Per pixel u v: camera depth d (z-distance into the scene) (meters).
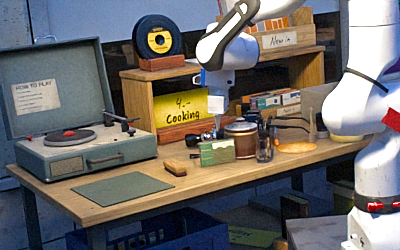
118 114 3.501
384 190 1.496
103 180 1.841
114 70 5.301
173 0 3.031
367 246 1.486
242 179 1.807
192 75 4.659
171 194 1.693
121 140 1.966
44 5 2.669
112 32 2.894
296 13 2.545
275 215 2.460
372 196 1.507
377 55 1.432
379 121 1.461
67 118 2.228
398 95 1.469
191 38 7.347
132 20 2.936
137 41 2.191
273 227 2.357
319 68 2.504
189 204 1.772
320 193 3.333
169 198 1.691
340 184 2.217
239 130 1.918
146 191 1.711
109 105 2.263
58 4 2.749
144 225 2.156
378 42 1.425
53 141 1.958
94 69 2.288
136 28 2.227
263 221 2.422
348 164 2.667
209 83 1.848
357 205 1.537
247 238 2.273
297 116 2.441
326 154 1.959
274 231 2.320
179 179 1.802
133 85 2.204
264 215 2.481
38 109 2.180
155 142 2.016
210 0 3.135
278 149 2.003
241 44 1.746
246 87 3.980
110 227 1.656
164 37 2.241
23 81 2.162
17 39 2.431
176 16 3.051
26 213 2.115
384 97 1.462
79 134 2.019
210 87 1.863
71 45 2.252
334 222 1.746
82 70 2.266
